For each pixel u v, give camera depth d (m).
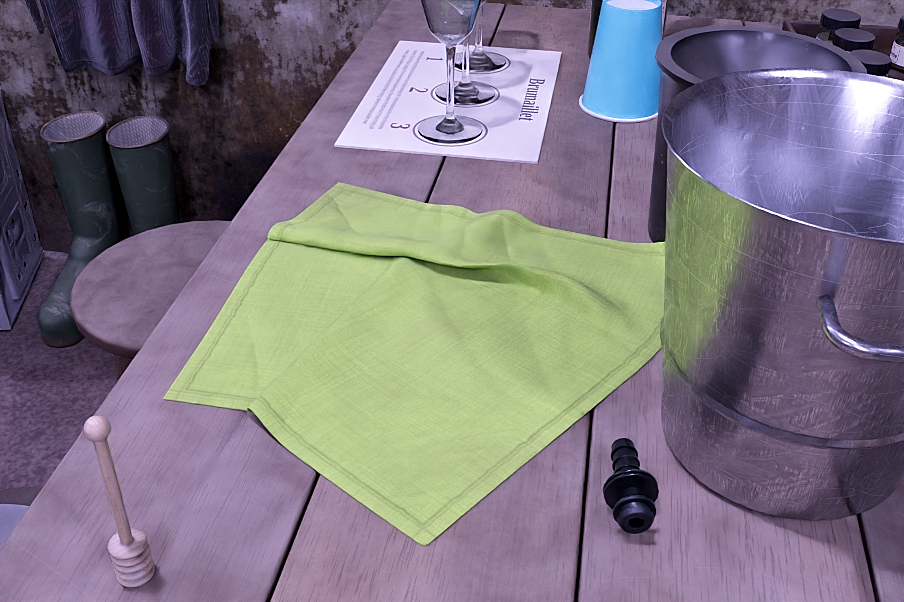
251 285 0.740
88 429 0.449
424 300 0.725
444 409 0.625
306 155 0.927
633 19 0.947
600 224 0.825
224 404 0.626
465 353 0.674
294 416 0.613
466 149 0.936
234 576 0.514
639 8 0.971
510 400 0.633
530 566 0.522
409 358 0.668
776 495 0.537
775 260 0.445
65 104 1.989
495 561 0.524
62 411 1.753
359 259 0.772
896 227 0.589
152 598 0.501
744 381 0.500
